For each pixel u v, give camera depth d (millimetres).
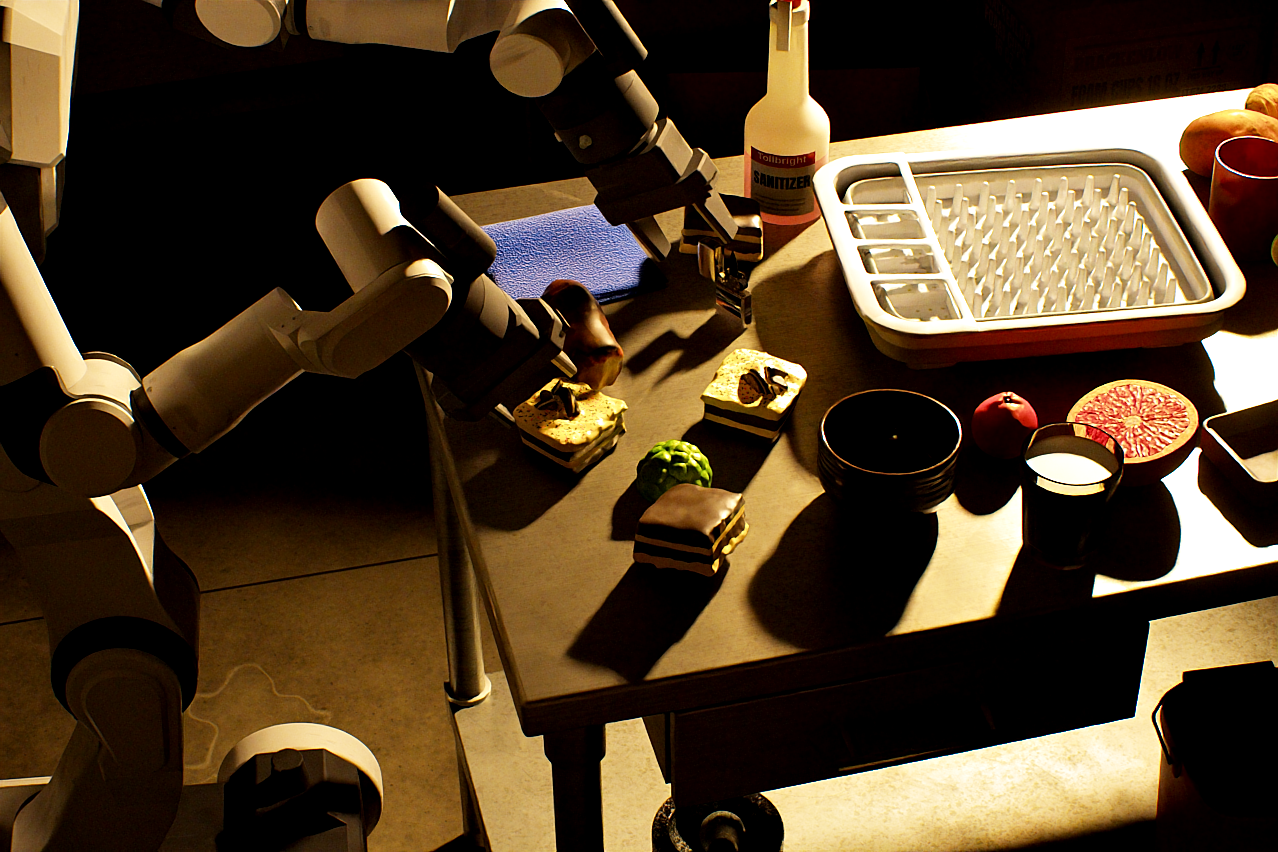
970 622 1925
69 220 4122
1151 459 2001
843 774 1998
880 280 2185
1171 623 2864
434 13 2079
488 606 1975
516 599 1958
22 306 1767
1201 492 2049
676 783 1958
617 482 2077
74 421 1773
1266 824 2323
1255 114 2421
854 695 1945
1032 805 2630
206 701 3156
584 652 1906
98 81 4401
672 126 2149
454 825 2971
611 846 2598
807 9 2287
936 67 3939
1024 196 2364
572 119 2102
